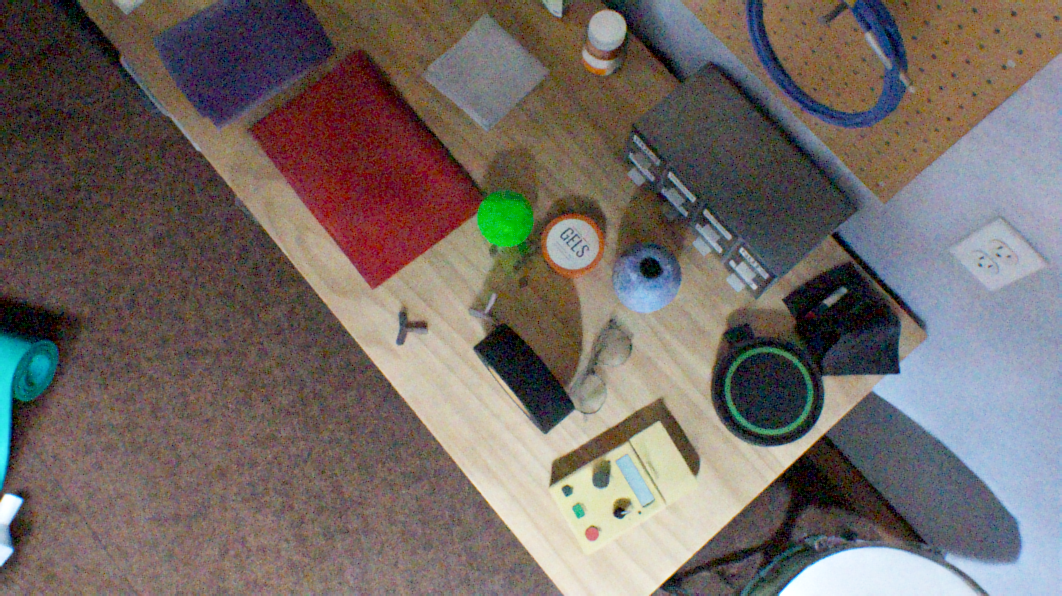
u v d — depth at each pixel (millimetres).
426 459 1972
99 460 1972
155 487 1957
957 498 1474
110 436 1984
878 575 1157
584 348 1141
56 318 2050
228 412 1997
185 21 1208
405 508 1947
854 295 1142
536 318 1150
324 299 1156
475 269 1166
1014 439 1182
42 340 1936
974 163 873
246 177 1197
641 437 1081
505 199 1113
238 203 1278
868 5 767
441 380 1130
